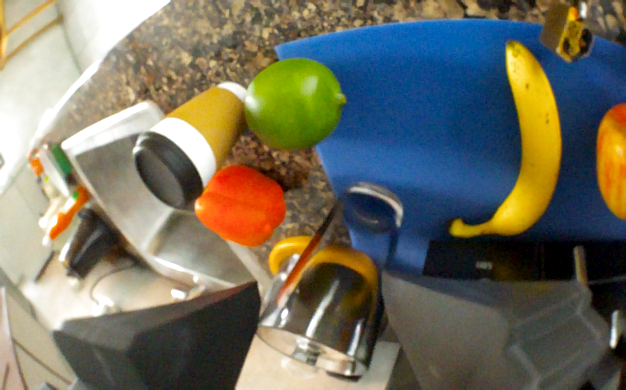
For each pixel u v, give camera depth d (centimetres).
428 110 20.5
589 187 16.7
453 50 16.5
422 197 26.3
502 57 15.0
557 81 13.6
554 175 15.6
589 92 12.3
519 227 20.2
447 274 23.3
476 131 19.8
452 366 5.8
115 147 70.5
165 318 5.9
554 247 19.9
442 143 21.8
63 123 49.4
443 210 26.3
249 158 32.2
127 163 74.4
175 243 79.3
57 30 150.7
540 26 11.8
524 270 20.1
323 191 31.2
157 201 84.0
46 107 162.3
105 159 68.2
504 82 16.1
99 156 66.4
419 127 21.8
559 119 15.4
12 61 113.8
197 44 24.1
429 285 7.7
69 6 135.7
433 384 6.7
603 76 10.6
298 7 18.8
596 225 18.2
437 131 21.3
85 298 94.3
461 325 5.6
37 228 126.3
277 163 31.0
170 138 19.0
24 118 142.4
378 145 24.5
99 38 152.0
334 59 20.6
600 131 11.7
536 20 11.9
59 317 89.7
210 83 26.9
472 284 6.7
